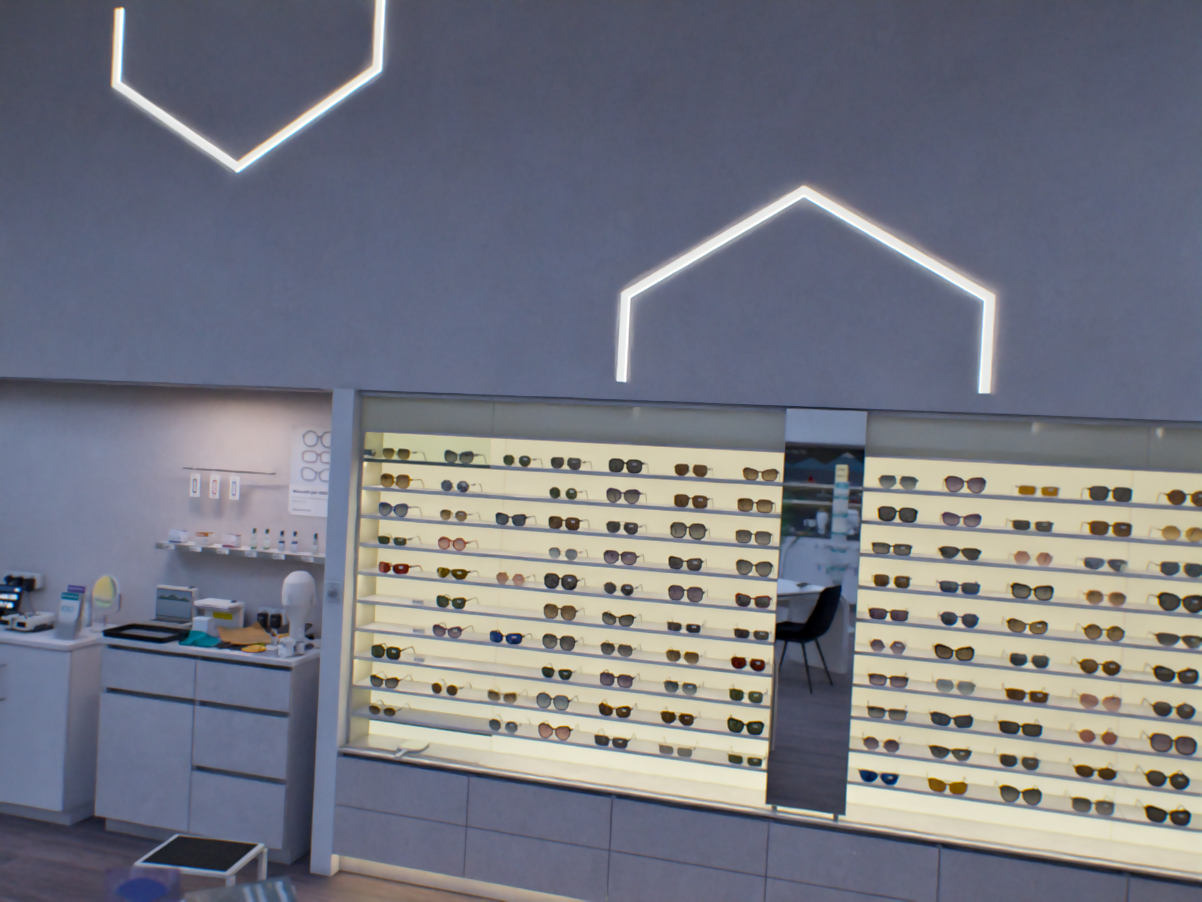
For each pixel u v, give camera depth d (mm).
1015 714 3508
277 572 4524
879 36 3441
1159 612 3240
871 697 3643
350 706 4057
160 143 4261
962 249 3365
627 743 3740
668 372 3646
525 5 3801
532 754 4008
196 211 4211
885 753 3477
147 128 4280
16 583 4845
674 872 3608
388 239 3961
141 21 4289
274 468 4529
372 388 3981
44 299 4431
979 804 3541
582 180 3738
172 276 4244
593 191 3726
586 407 3775
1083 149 3262
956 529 3412
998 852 3347
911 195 3411
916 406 3406
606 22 3712
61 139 4406
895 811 3595
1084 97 3261
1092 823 3439
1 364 4498
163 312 4256
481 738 4069
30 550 4912
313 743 4209
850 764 3664
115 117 4326
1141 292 3214
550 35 3773
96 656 4455
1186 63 3179
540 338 3784
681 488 3840
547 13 3777
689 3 3625
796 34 3519
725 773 3792
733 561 3784
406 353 3939
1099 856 3272
